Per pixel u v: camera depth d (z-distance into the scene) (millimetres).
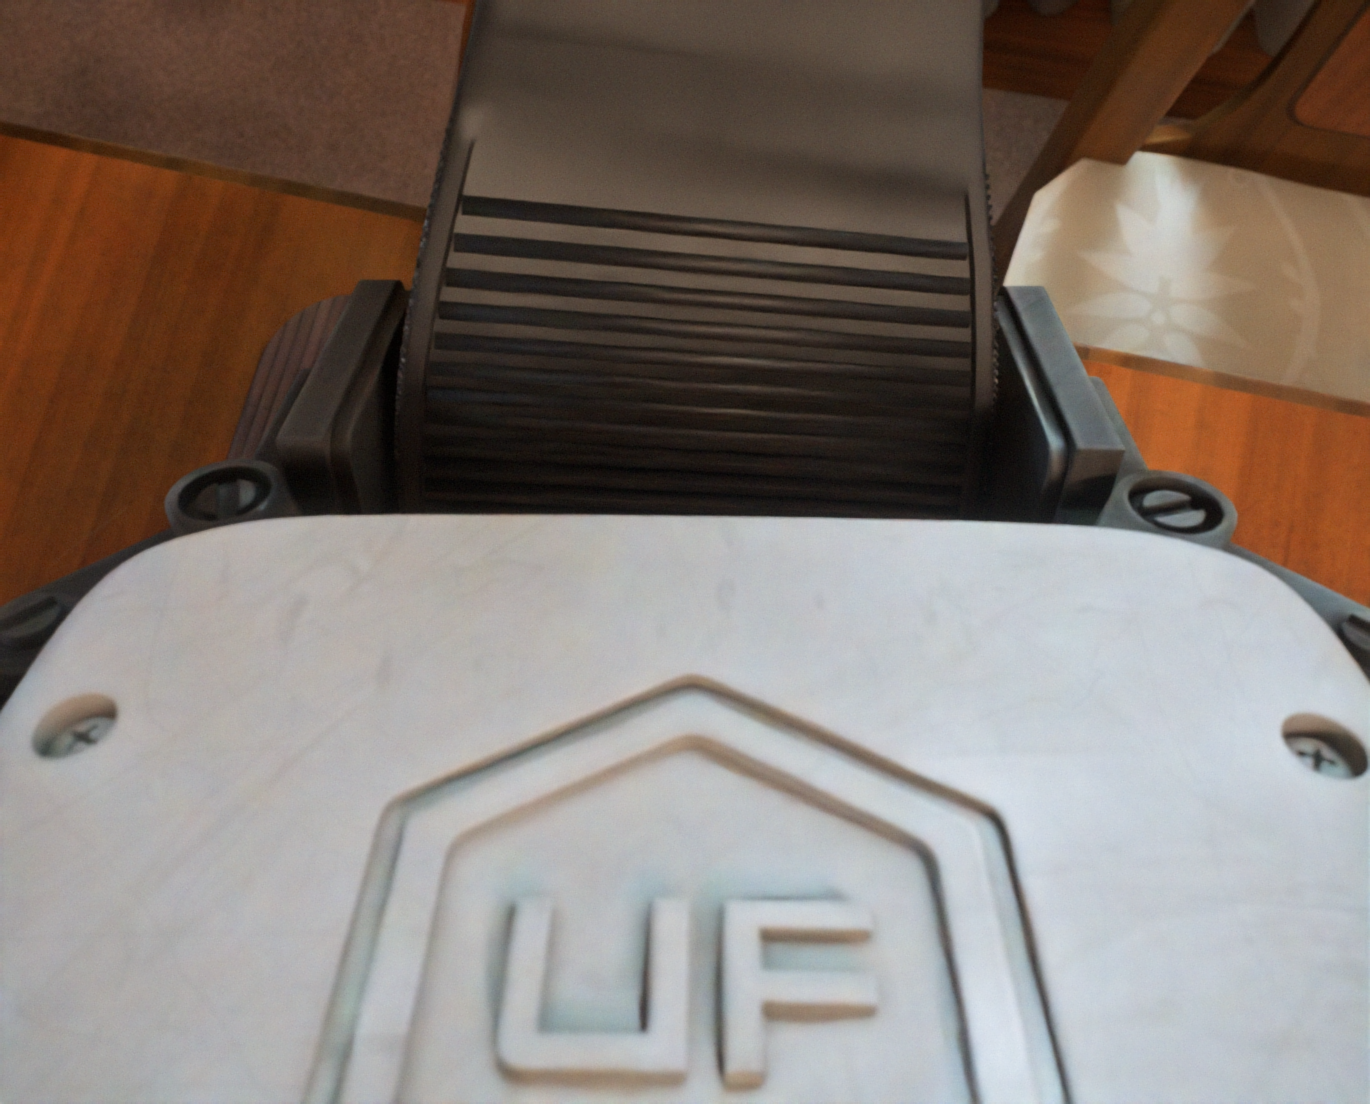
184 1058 54
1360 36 516
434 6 1164
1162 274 593
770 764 67
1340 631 103
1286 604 80
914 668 74
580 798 67
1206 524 112
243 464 116
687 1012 57
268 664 75
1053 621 78
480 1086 54
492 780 67
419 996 57
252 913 60
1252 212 604
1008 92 1140
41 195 331
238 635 77
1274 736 71
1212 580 82
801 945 59
